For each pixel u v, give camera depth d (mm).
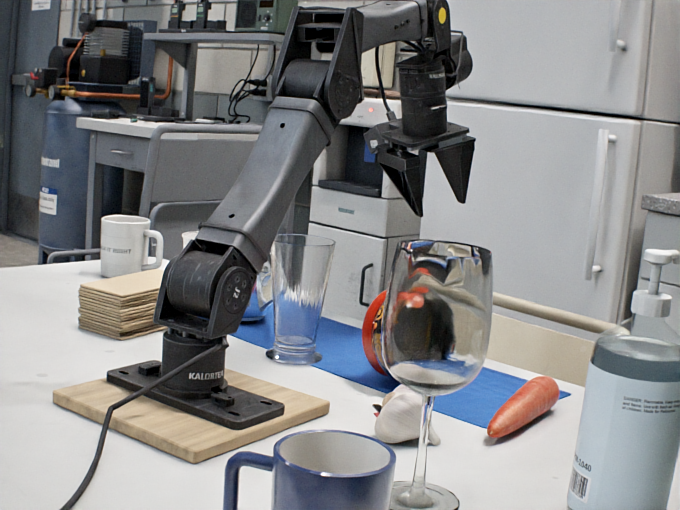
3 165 5805
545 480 818
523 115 2185
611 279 2053
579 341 1361
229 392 921
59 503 685
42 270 1504
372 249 2855
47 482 719
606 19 2011
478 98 2276
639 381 666
